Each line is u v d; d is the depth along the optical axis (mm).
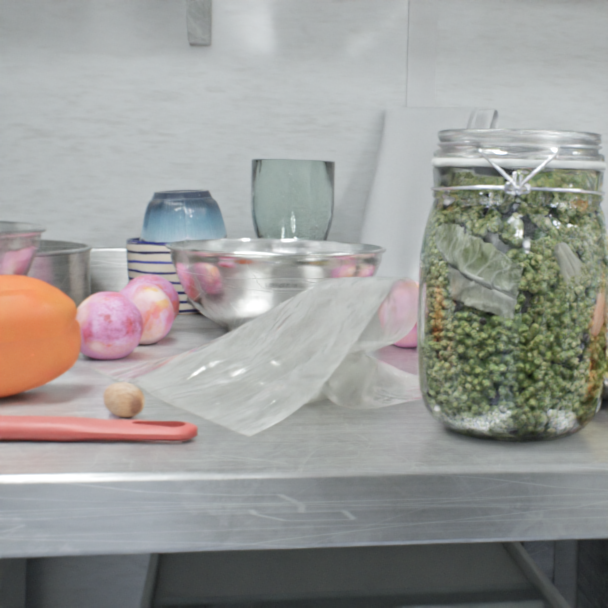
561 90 1230
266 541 503
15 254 724
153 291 860
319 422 604
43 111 1135
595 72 1235
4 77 1125
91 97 1142
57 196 1144
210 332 941
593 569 1219
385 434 579
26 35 1126
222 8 1158
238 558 938
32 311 625
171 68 1154
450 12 1201
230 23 1161
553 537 528
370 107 1194
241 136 1172
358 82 1189
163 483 493
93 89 1142
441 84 1206
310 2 1173
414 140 1152
